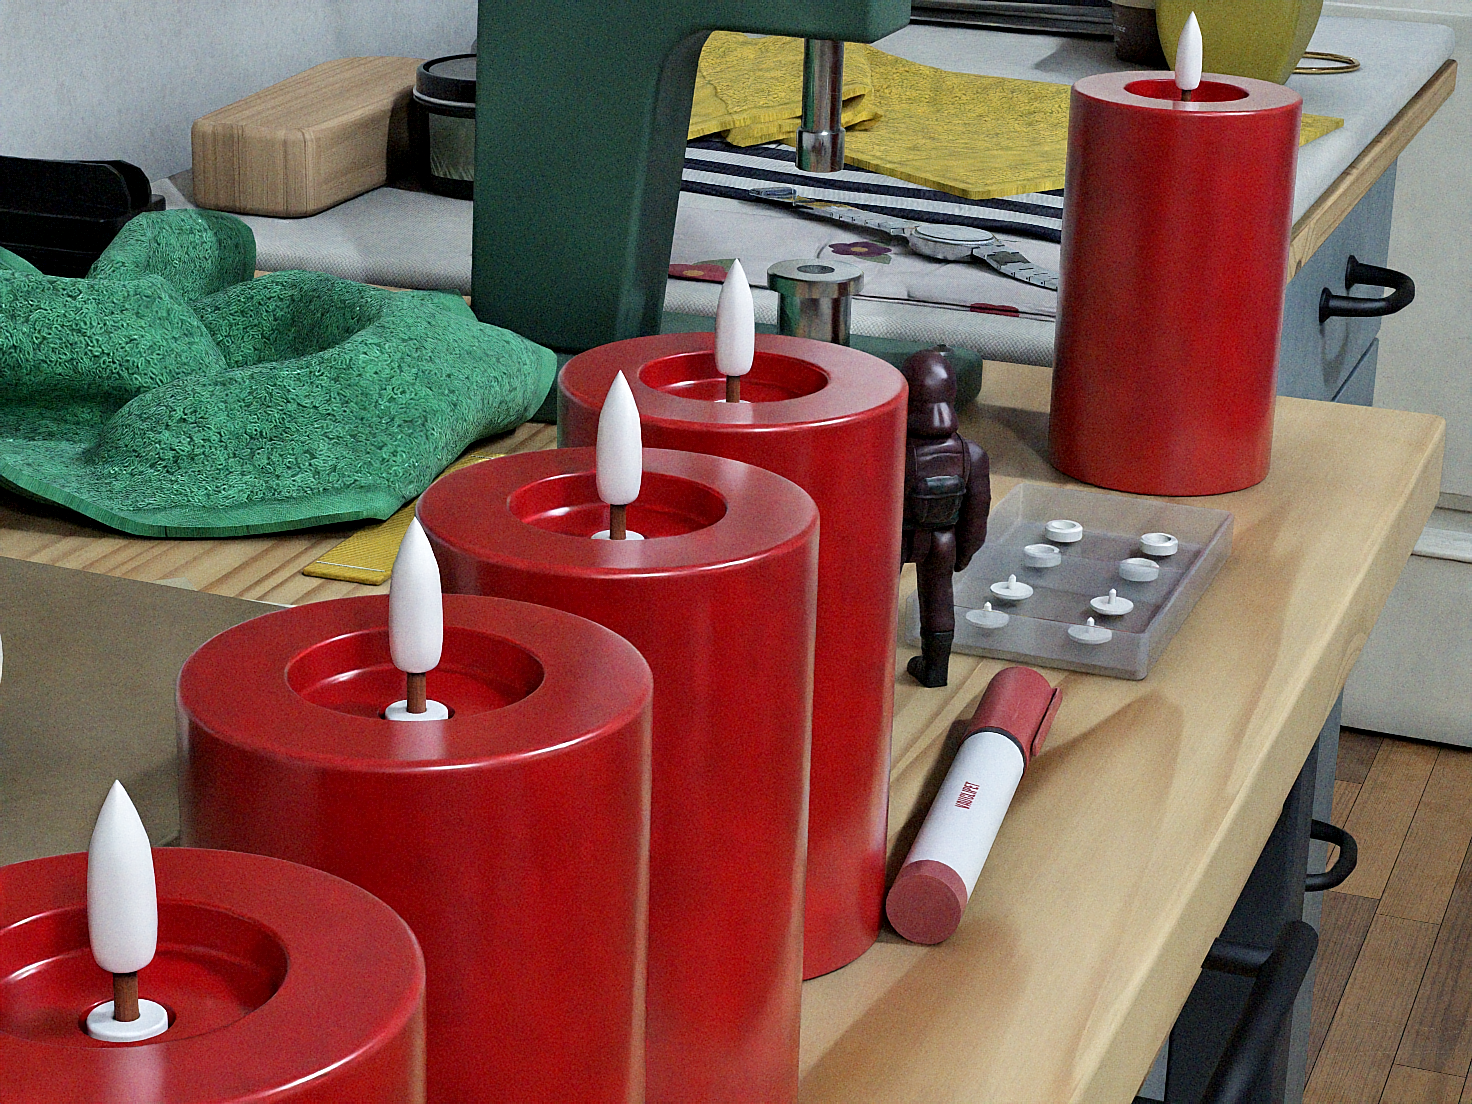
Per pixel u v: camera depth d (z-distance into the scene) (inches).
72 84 54.21
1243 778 30.32
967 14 74.70
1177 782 30.10
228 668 18.68
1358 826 116.41
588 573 20.61
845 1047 24.71
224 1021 14.93
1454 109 116.21
